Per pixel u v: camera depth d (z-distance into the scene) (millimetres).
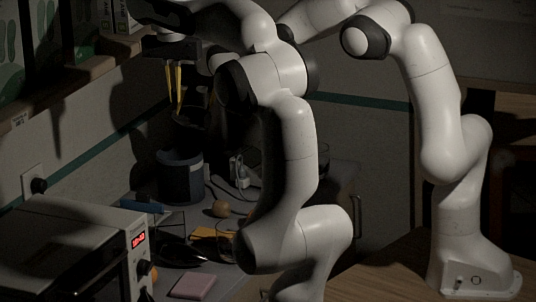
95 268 3090
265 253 2794
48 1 3165
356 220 4131
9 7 3036
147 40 3263
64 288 2988
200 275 3410
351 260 4112
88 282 2995
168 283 3416
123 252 3116
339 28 3318
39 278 2987
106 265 3064
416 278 3393
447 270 3297
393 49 3216
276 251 2799
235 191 3896
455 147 3167
